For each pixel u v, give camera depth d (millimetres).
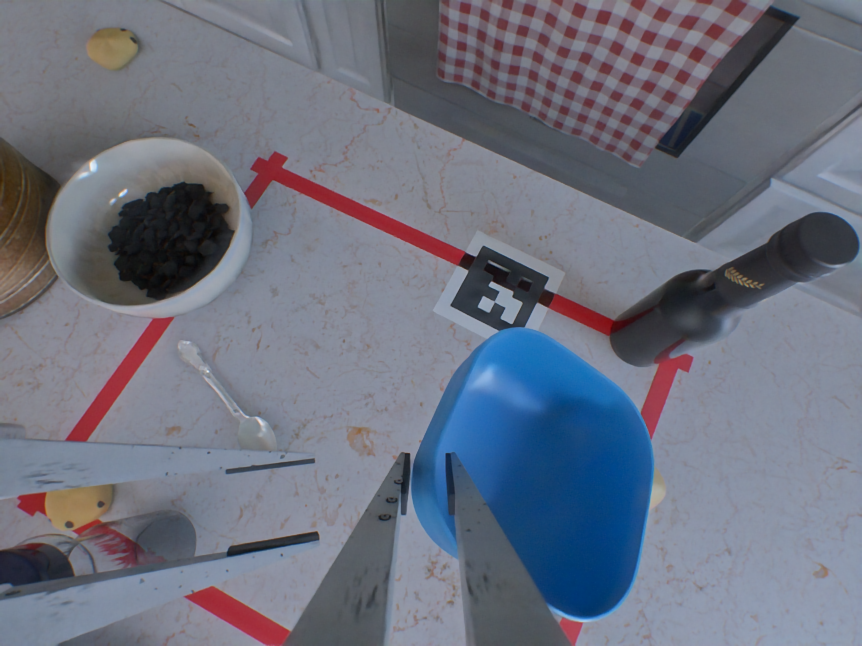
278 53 1261
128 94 489
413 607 365
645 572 375
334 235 450
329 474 390
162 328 421
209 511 381
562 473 229
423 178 469
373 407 406
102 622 146
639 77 690
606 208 463
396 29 924
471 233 453
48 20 514
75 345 416
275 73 500
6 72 494
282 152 474
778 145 747
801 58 625
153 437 396
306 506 383
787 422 409
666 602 369
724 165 829
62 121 479
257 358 416
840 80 625
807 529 386
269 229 450
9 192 363
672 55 644
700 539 382
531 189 467
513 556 114
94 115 482
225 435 397
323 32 1073
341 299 432
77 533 375
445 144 480
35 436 394
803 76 643
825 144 738
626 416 216
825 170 778
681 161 867
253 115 485
